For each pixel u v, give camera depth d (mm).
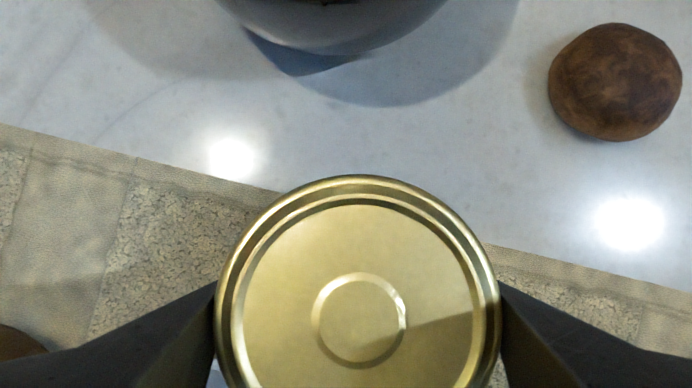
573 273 189
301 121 195
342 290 112
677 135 197
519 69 198
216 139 193
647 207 195
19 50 194
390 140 195
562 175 195
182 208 187
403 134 195
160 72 195
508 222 194
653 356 85
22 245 185
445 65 197
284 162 193
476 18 199
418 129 195
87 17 196
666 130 197
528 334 99
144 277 184
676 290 189
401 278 113
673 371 80
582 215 194
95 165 187
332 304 112
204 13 197
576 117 182
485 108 196
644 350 87
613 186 195
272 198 188
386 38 156
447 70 197
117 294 184
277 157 193
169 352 90
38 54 194
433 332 113
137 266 185
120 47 195
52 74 194
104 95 194
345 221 114
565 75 181
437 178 194
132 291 184
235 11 144
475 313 113
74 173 187
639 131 177
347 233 114
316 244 113
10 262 184
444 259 114
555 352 87
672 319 188
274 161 193
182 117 194
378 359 112
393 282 113
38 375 79
